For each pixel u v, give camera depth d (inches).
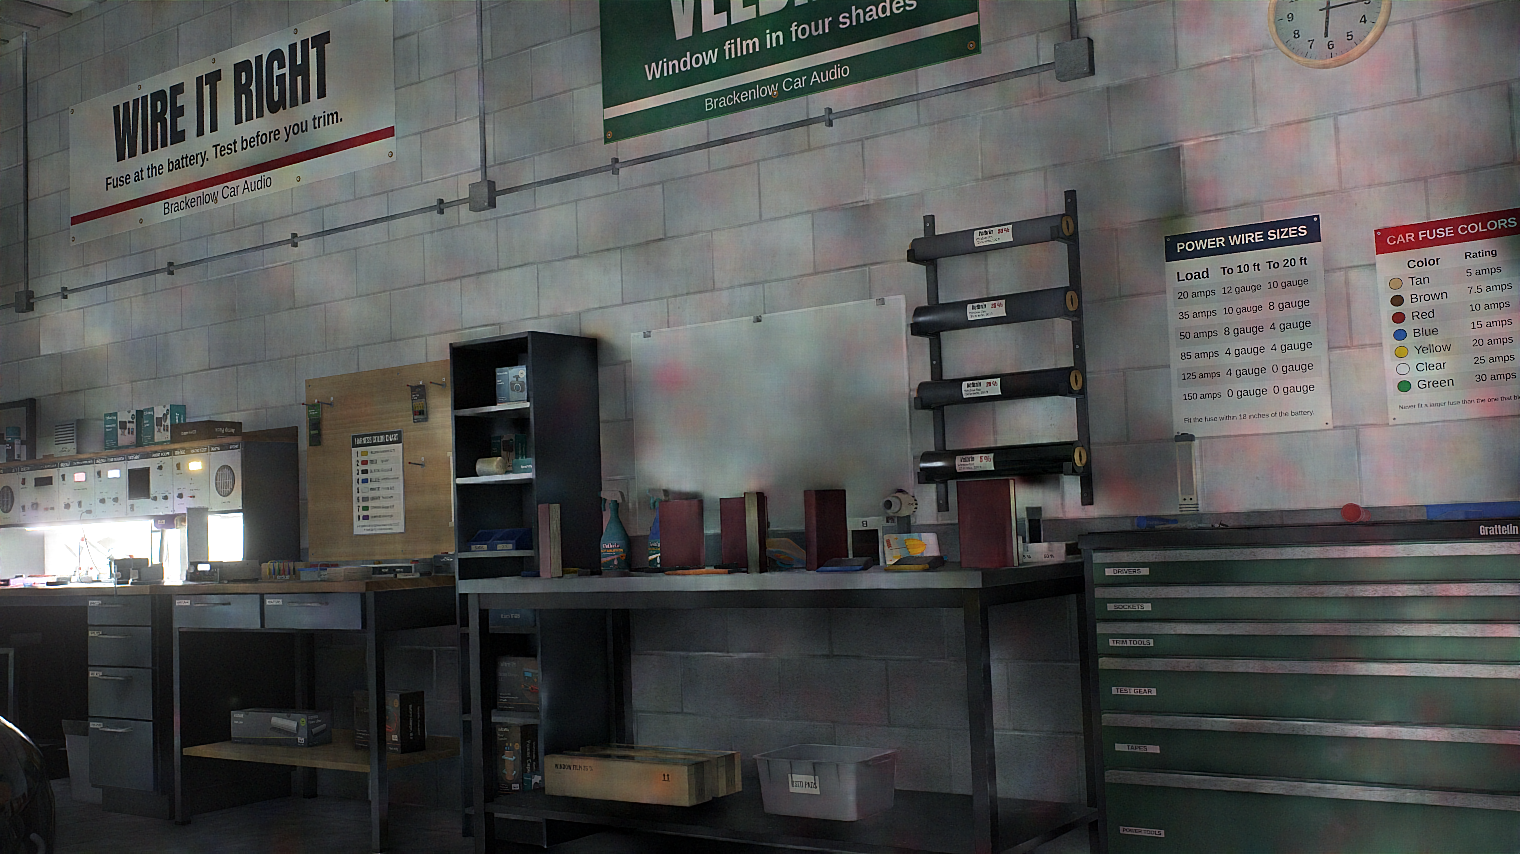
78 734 242.91
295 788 244.25
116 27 282.47
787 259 190.20
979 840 139.95
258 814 225.75
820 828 155.72
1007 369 171.66
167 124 271.29
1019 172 171.57
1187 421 158.90
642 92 205.07
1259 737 133.47
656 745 200.19
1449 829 124.13
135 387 274.93
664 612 200.12
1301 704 131.43
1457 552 123.33
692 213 199.49
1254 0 156.37
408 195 232.73
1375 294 148.38
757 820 161.34
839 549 163.61
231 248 259.11
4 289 303.51
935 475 171.68
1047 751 167.27
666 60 202.74
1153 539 139.77
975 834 140.21
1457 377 143.54
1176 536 138.49
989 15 174.47
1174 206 160.71
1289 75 154.00
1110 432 164.13
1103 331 164.98
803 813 162.05
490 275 221.55
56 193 293.06
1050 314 164.36
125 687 227.43
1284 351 153.19
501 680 205.41
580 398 204.72
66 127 291.69
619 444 205.72
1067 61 166.61
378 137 237.05
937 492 175.59
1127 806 140.42
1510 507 130.75
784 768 163.25
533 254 216.50
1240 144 156.74
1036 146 170.43
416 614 202.16
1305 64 151.63
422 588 203.36
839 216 185.79
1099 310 165.33
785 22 191.33
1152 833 138.91
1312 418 151.34
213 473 242.33
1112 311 164.44
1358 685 128.69
